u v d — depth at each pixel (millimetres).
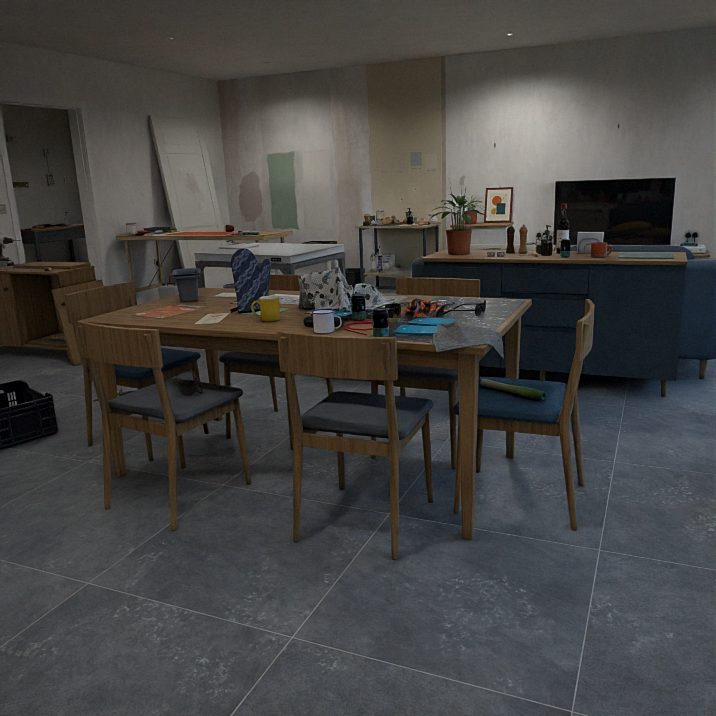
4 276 5273
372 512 2727
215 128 8472
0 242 5541
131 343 2493
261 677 1850
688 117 6537
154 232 7047
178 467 3230
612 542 2442
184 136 7834
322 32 5851
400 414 2502
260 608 2147
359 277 7919
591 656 1880
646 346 3841
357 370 2238
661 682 1776
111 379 3025
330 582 2269
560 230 4123
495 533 2534
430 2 4962
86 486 3066
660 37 6462
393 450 2324
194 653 1954
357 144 7924
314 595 2202
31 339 5472
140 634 2046
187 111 7957
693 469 2996
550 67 6907
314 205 8343
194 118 8083
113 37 5720
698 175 6628
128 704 1772
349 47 6588
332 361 2258
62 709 1764
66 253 9522
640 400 3894
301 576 2310
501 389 2695
